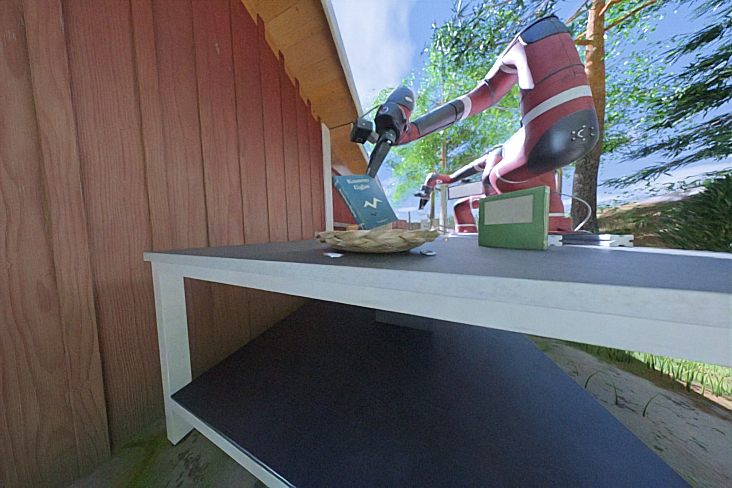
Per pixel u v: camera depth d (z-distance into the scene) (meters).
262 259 0.261
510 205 0.377
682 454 0.408
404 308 0.182
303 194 1.207
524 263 0.197
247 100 0.803
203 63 0.622
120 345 0.442
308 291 0.232
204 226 0.628
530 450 0.308
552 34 0.339
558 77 0.335
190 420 0.389
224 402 0.405
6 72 0.320
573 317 0.132
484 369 0.490
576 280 0.128
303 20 0.884
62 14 0.368
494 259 0.228
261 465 0.296
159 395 0.510
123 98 0.452
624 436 0.327
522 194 0.355
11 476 0.320
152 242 0.497
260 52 0.866
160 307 0.416
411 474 0.280
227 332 0.702
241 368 0.507
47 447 0.352
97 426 0.403
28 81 0.339
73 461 0.379
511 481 0.270
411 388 0.434
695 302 0.103
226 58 0.712
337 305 0.940
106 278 0.423
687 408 0.512
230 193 0.721
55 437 0.360
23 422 0.331
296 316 0.822
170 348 0.426
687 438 0.439
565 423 0.350
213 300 0.647
